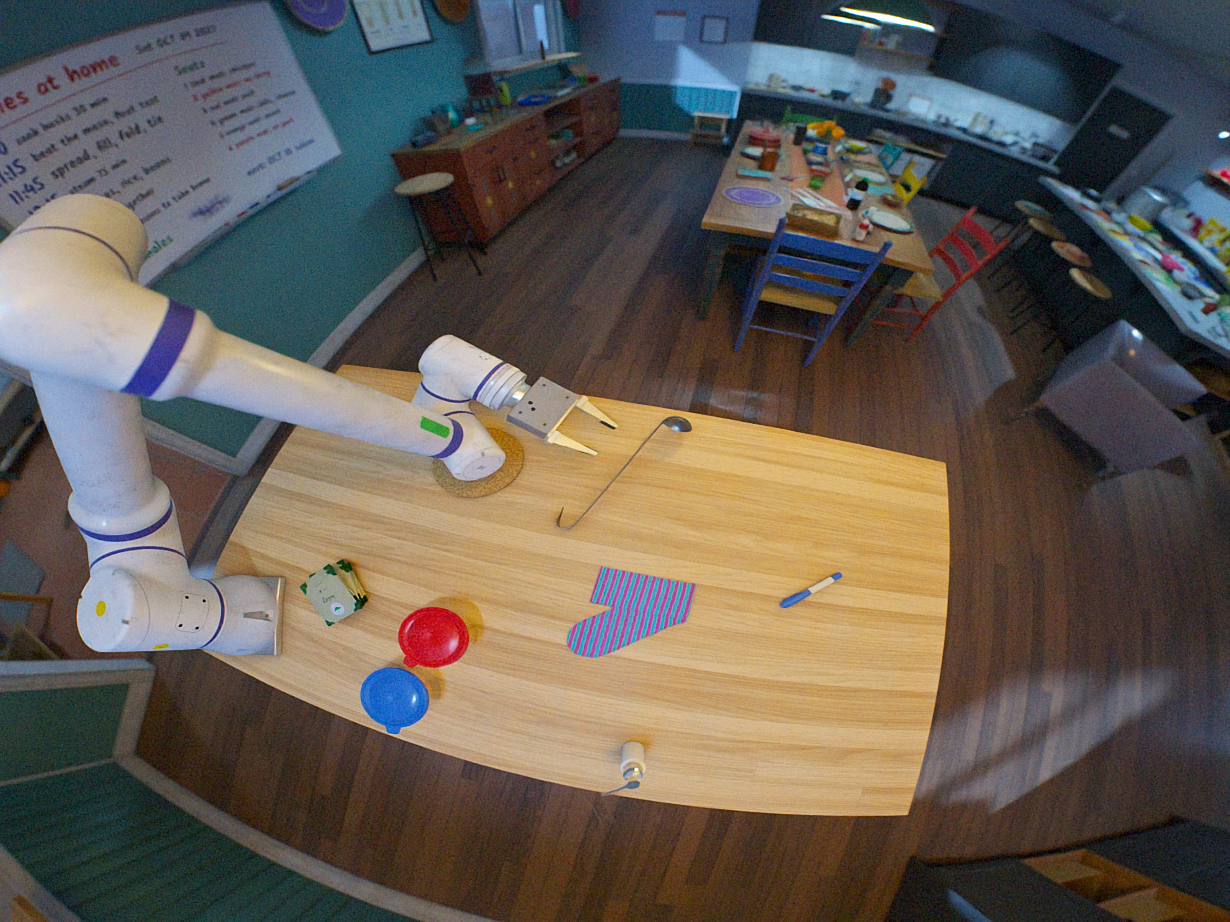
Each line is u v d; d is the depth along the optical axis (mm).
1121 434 1361
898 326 2016
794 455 810
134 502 394
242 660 576
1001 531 1615
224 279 1225
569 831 1055
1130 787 981
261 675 568
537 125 2190
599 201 2826
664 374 1954
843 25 1916
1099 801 975
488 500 751
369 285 2078
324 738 1150
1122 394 1259
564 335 2066
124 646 336
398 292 2261
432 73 1544
